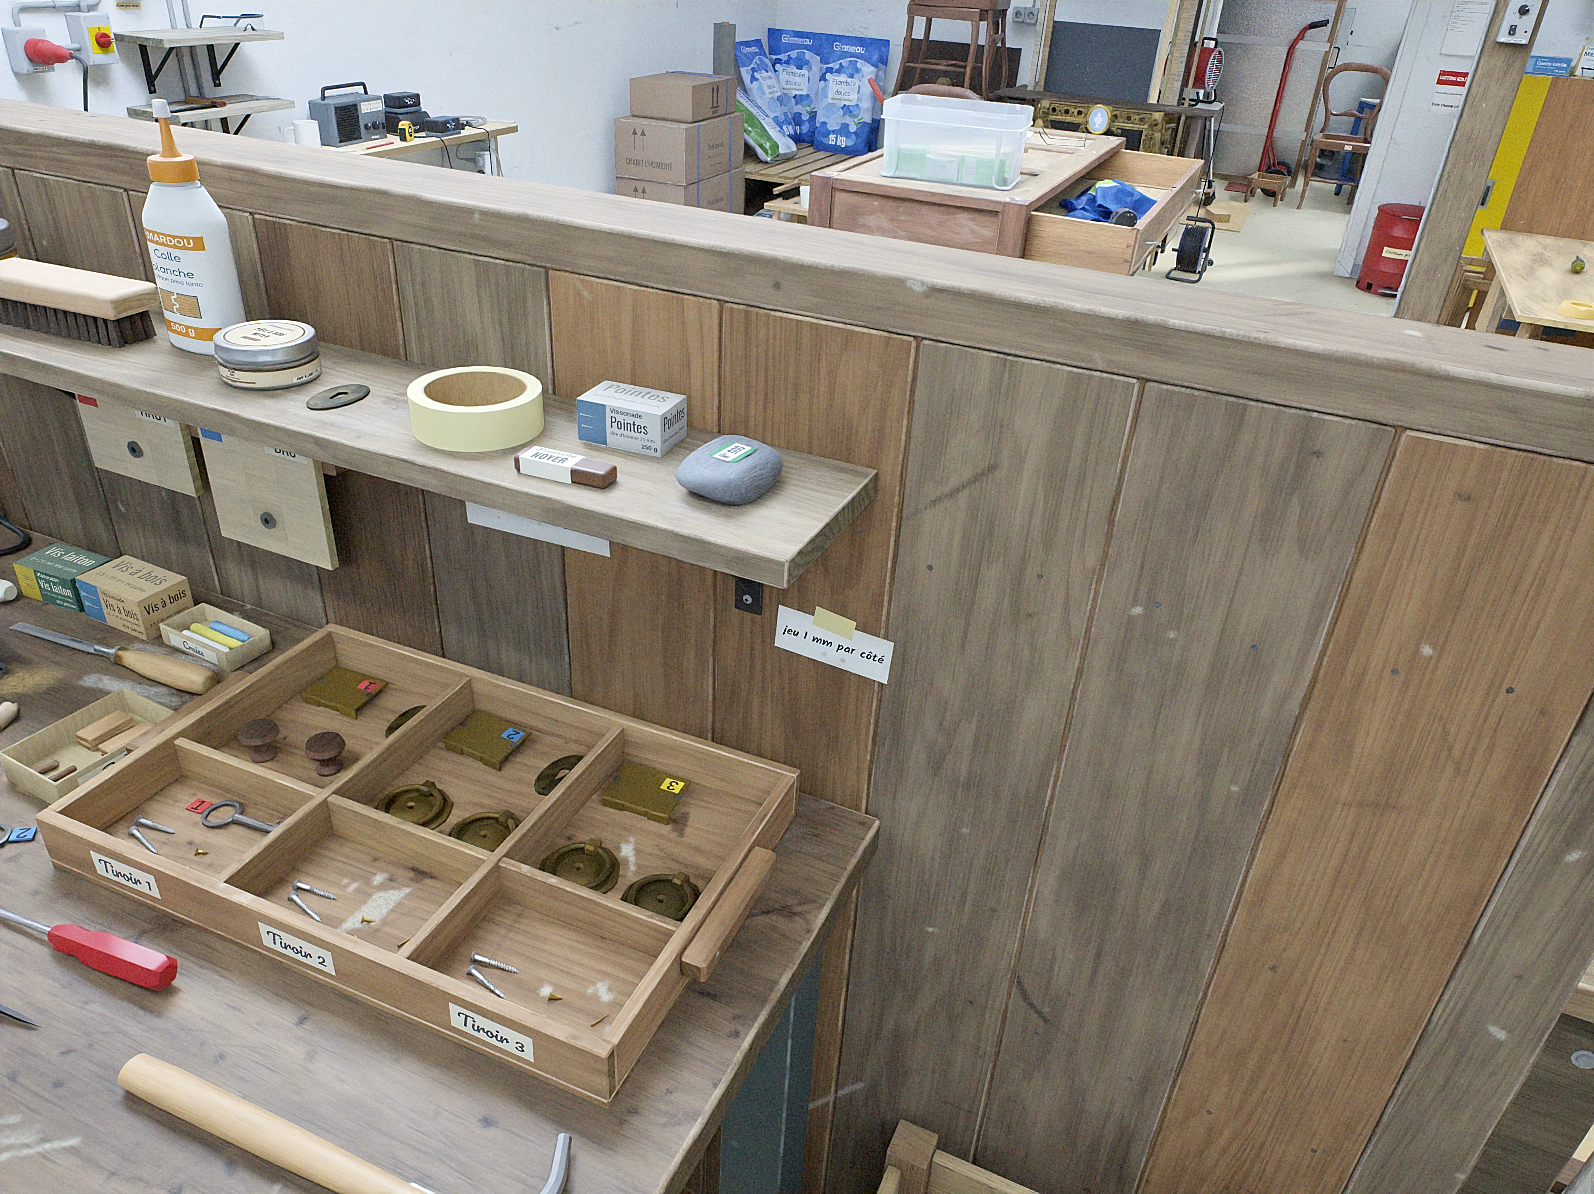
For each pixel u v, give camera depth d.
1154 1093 0.987
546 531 0.987
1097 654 0.818
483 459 0.800
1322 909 0.835
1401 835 0.783
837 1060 1.151
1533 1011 0.801
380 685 1.031
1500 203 5.447
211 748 0.907
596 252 0.842
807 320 0.796
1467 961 0.805
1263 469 0.711
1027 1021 1.012
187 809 0.895
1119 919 0.917
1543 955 0.779
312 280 0.972
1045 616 0.822
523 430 0.824
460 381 0.865
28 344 0.948
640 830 0.904
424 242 0.905
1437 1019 0.836
